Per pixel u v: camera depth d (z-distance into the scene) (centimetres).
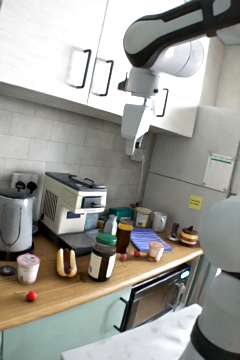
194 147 139.1
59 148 117.0
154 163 159.2
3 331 51.2
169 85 113.8
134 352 45.6
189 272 123.5
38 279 69.2
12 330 52.9
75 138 122.1
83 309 69.0
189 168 140.8
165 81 111.2
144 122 59.1
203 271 129.6
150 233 125.9
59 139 115.9
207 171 132.4
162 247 96.1
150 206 159.5
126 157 150.5
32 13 63.8
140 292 93.6
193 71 48.8
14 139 100.6
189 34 35.1
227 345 32.6
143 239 116.7
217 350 33.0
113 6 82.1
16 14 60.9
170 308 118.7
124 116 52.0
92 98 85.4
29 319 53.5
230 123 124.2
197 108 138.7
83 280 74.0
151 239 118.5
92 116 124.4
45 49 69.4
